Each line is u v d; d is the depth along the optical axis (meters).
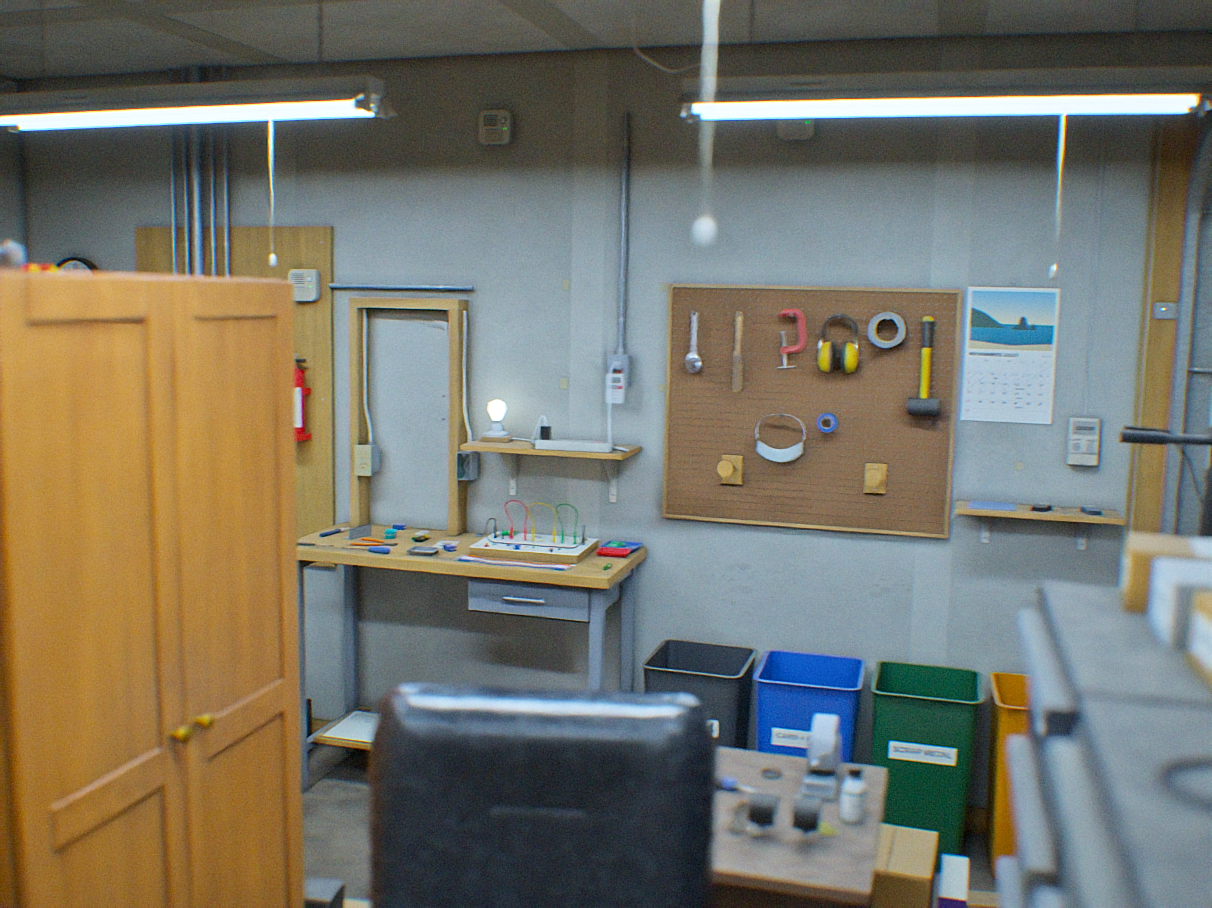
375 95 2.986
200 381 2.065
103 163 4.586
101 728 1.858
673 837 1.797
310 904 2.563
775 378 3.902
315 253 4.343
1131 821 0.959
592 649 3.739
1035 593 3.767
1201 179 3.330
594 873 1.827
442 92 4.143
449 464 4.211
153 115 3.112
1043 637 1.627
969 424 3.763
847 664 3.934
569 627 4.249
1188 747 1.124
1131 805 0.990
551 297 4.118
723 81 2.881
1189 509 3.538
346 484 4.443
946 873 3.015
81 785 1.818
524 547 3.933
